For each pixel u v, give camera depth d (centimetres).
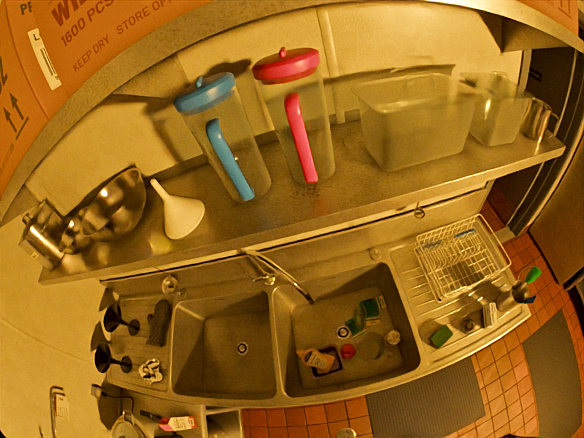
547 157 36.8
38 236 44.8
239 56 43.9
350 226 98.1
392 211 95.0
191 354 105.5
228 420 110.2
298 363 104.8
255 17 16.9
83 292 93.7
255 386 99.1
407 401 111.2
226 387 100.3
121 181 57.7
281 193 47.2
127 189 59.3
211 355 115.3
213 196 52.4
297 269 111.6
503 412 70.3
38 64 12.3
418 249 100.3
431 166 42.3
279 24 39.6
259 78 30.8
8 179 20.1
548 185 109.3
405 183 41.1
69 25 10.5
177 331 103.4
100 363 73.2
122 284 110.5
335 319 117.5
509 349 104.0
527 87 99.5
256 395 87.8
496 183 179.4
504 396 79.9
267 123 58.4
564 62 50.2
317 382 95.6
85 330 83.6
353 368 96.7
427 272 93.3
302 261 109.0
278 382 76.4
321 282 110.3
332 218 41.4
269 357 109.9
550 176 105.1
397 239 107.7
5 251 41.5
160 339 95.7
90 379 68.2
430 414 97.8
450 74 50.4
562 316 90.2
